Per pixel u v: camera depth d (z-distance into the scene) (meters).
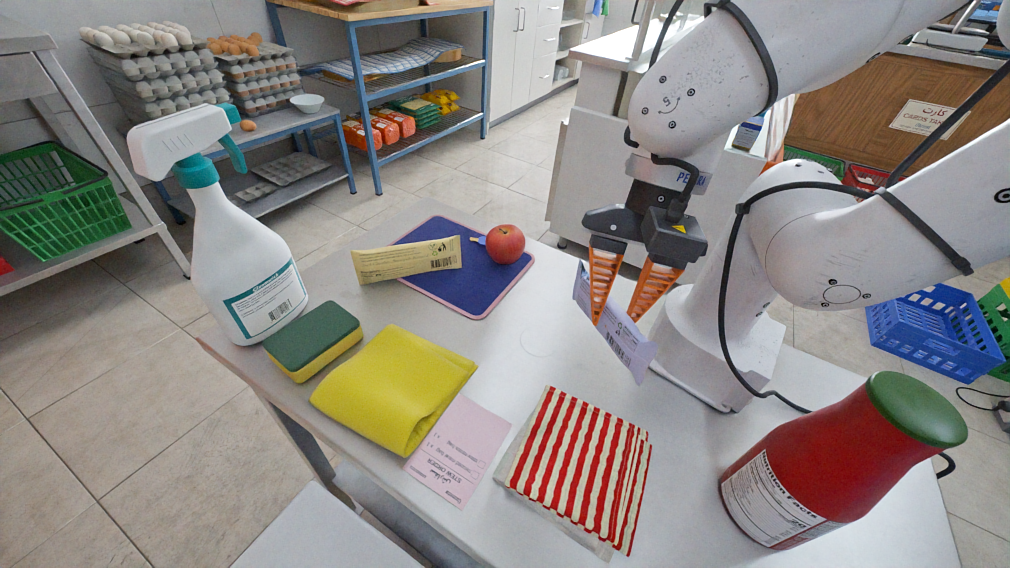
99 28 1.307
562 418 0.430
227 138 0.375
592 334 0.539
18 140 1.289
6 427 1.053
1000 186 0.203
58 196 1.131
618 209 0.366
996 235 0.214
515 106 3.074
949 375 1.496
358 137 2.017
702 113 0.263
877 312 1.665
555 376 0.481
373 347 0.481
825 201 0.291
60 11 1.259
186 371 1.226
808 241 0.270
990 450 1.276
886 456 0.255
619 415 0.449
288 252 0.473
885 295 0.259
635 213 0.364
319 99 1.782
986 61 2.036
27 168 1.330
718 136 0.280
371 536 0.567
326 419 0.414
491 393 0.455
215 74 1.473
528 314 0.557
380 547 0.558
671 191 0.340
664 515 0.373
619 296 0.604
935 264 0.233
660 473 0.403
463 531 0.348
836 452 0.278
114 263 1.552
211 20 1.609
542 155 2.713
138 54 1.273
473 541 0.343
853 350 1.563
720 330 0.391
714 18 0.250
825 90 2.439
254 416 1.138
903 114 2.318
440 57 2.308
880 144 2.453
